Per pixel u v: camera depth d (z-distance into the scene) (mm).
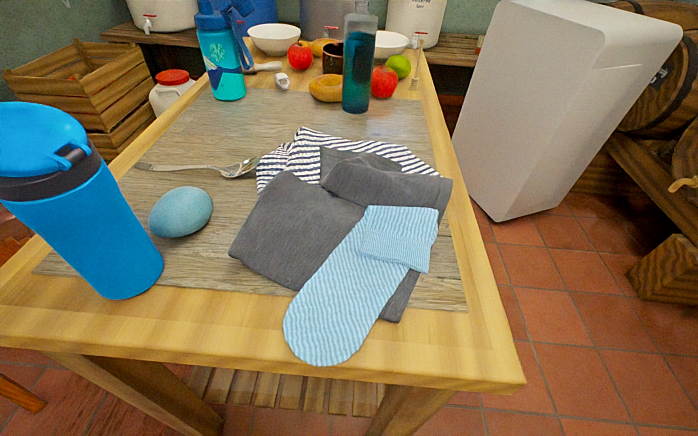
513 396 1013
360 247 382
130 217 302
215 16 570
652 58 1071
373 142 547
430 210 412
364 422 944
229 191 467
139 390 519
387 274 363
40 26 1580
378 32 916
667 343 1163
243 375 821
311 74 807
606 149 1586
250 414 946
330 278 354
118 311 328
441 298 353
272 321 327
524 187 1369
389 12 1821
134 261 314
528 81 1224
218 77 632
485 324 335
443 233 424
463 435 931
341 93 671
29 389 969
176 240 396
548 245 1487
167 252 382
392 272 365
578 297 1289
